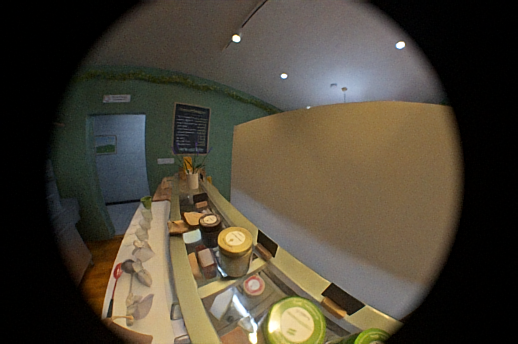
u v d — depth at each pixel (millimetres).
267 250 244
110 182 1618
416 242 137
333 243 412
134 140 1876
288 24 483
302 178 547
